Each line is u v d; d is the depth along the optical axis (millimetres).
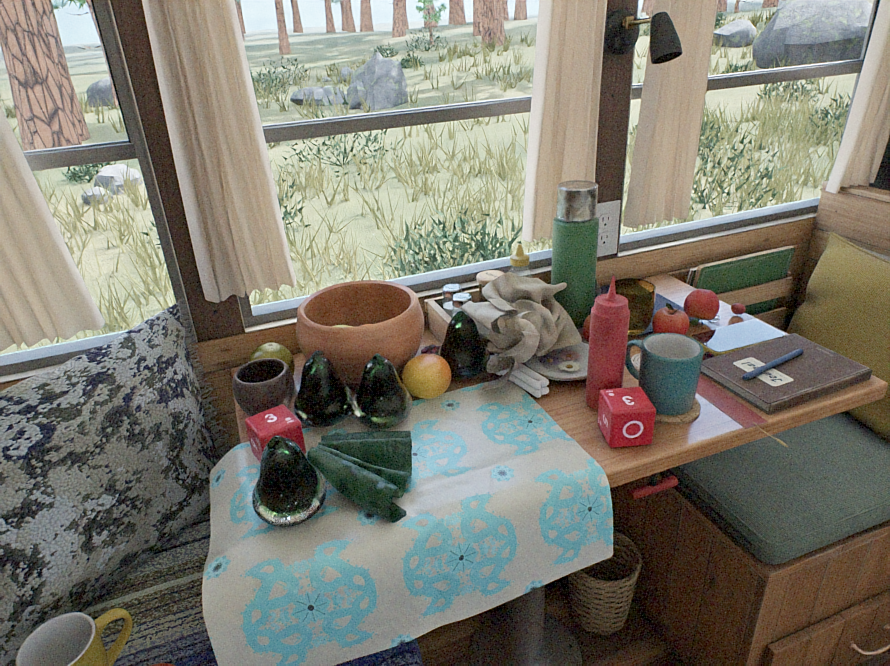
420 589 732
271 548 717
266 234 1006
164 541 1021
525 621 1267
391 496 724
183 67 864
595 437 870
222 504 821
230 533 762
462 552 739
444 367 961
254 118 921
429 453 859
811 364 975
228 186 956
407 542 720
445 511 750
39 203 881
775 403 888
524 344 932
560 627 1427
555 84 1066
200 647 868
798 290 1573
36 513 828
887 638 1274
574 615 1460
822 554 1074
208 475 1103
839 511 1085
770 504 1101
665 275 1371
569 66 1063
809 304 1386
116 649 826
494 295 1049
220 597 673
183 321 1059
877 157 1433
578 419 911
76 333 978
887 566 1182
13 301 918
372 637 726
